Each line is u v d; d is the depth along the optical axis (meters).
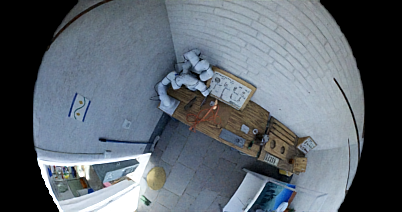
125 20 0.275
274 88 0.804
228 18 0.435
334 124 0.313
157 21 0.509
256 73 0.796
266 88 0.881
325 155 0.599
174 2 0.381
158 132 1.807
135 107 0.913
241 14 0.354
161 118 1.677
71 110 0.207
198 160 1.868
